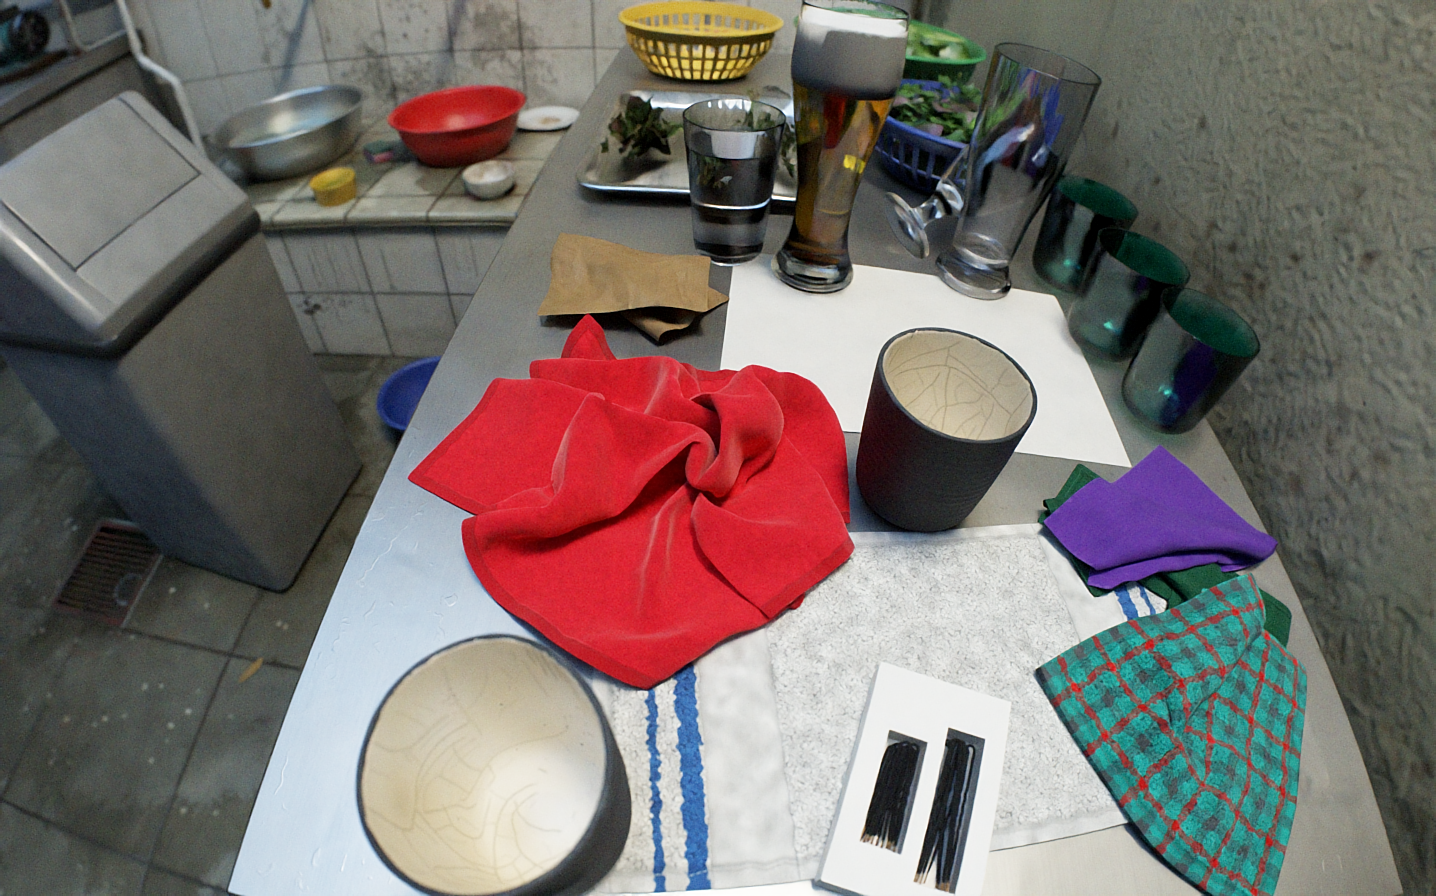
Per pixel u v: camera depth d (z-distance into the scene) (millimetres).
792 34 1505
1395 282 284
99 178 686
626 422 360
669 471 380
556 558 349
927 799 255
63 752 887
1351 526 319
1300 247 365
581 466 345
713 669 309
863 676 308
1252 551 344
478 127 1358
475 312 495
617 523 366
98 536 1220
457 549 352
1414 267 269
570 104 1688
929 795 256
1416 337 271
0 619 1038
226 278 869
